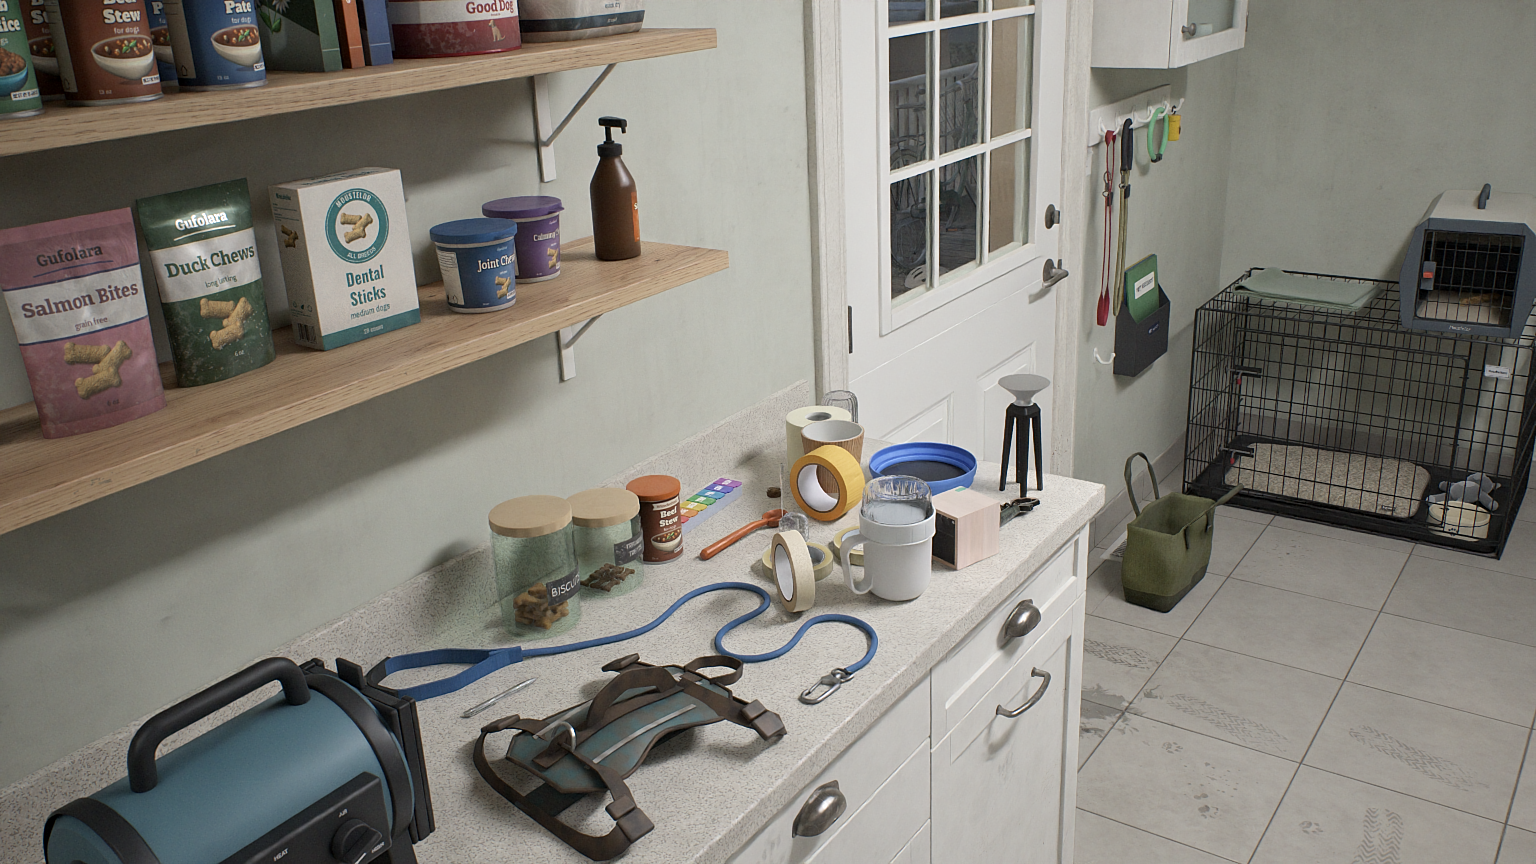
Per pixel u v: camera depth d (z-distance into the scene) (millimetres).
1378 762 2917
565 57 1480
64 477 1104
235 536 1523
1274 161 4384
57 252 1172
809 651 1707
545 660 1713
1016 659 2038
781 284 2362
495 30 1448
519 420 1873
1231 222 4528
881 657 1685
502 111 1749
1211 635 3460
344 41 1334
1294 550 3899
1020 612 1991
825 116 2357
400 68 1322
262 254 1490
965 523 1883
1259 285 4174
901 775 1762
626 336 2035
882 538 1773
